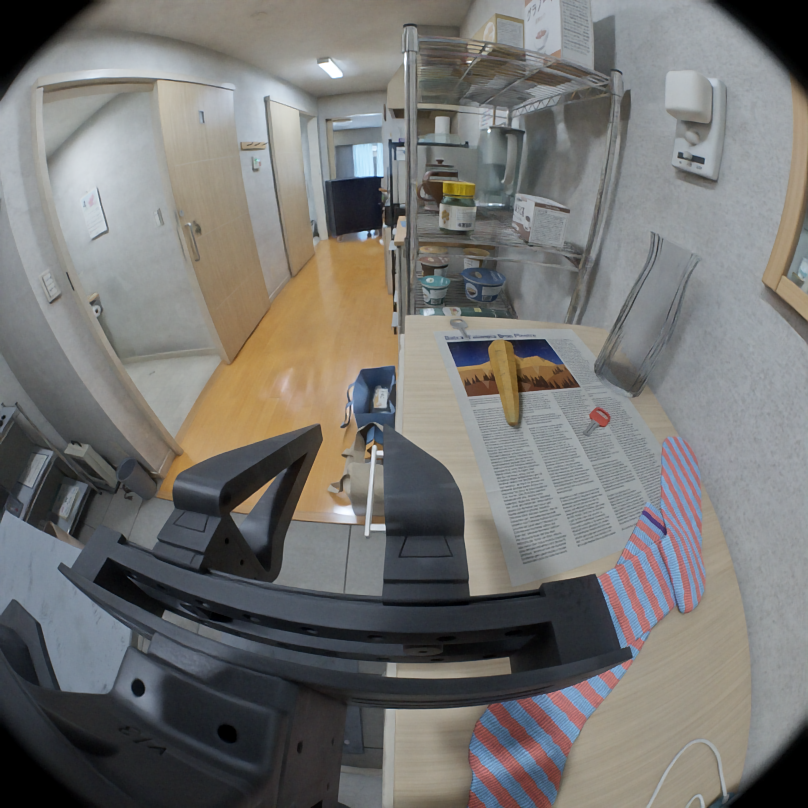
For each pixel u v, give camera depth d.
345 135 6.476
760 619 0.089
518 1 0.250
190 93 0.749
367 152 6.942
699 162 0.144
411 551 0.065
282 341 2.112
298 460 0.127
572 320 0.527
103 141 0.671
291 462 0.115
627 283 0.378
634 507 0.222
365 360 1.919
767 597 0.093
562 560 0.198
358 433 1.233
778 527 0.110
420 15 0.726
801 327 0.090
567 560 0.197
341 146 4.872
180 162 0.976
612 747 0.079
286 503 0.110
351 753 0.531
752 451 0.163
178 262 1.477
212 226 1.462
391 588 0.058
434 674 0.147
